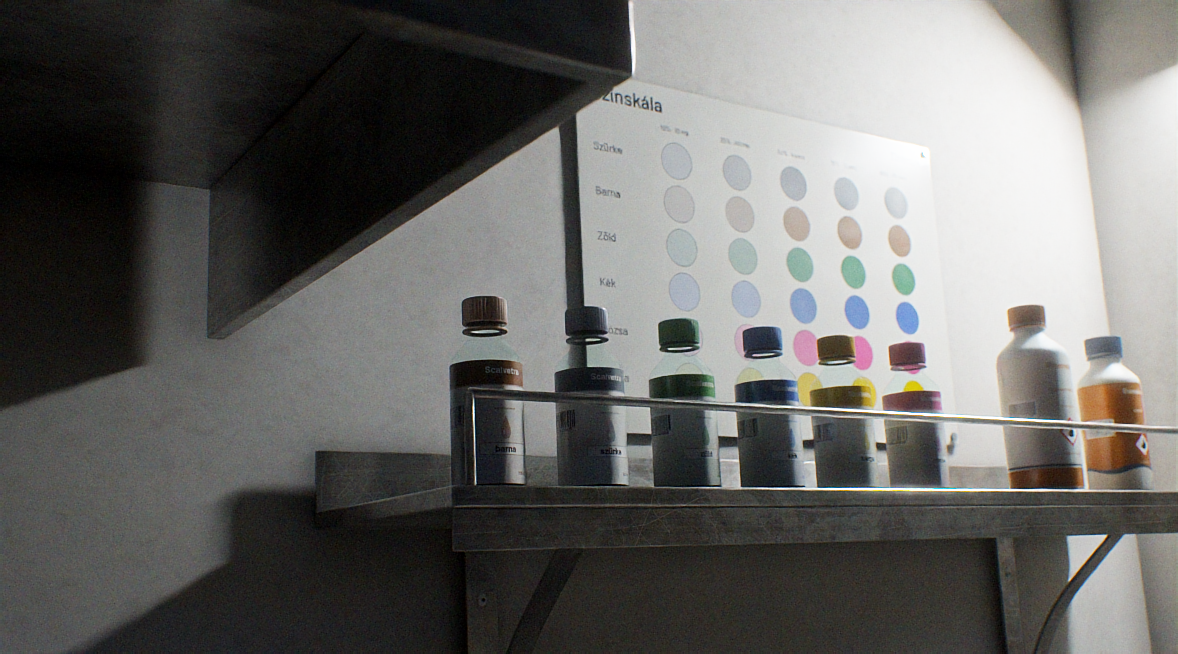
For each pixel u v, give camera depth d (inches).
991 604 44.44
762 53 43.41
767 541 28.47
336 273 32.68
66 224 29.08
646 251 38.50
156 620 28.46
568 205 37.38
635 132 39.20
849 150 44.70
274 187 26.27
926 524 31.52
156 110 25.68
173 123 26.42
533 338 35.74
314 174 24.16
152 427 29.26
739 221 40.97
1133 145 51.50
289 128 25.71
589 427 29.23
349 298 32.75
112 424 28.77
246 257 27.64
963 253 47.46
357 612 31.18
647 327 37.93
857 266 43.73
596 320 30.16
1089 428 36.54
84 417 28.46
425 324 33.87
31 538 27.34
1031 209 50.46
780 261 41.66
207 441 29.92
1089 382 43.08
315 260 23.74
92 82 24.16
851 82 45.77
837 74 45.42
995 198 49.26
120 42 22.48
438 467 32.67
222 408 30.28
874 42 46.96
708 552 37.76
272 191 26.37
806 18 45.07
